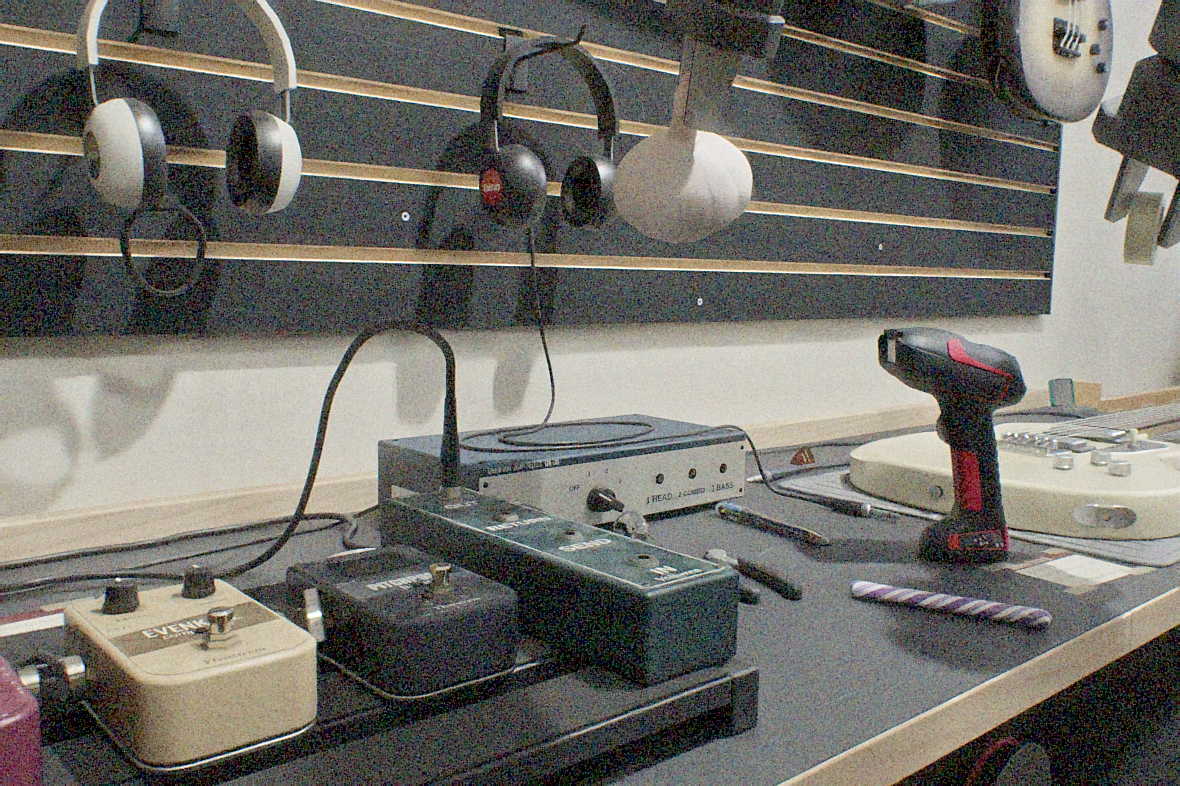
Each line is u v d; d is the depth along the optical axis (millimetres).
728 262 1319
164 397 870
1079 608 724
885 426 1551
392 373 1013
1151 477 962
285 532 758
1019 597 746
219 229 869
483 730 436
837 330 1497
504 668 488
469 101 1038
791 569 805
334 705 457
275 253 917
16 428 797
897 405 1621
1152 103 718
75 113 787
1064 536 912
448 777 398
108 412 841
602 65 1131
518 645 535
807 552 855
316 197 924
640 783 462
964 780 637
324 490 944
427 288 1009
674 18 688
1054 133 1845
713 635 511
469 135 1025
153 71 822
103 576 716
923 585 770
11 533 775
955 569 815
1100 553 859
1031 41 1512
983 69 1663
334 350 970
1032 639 659
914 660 619
